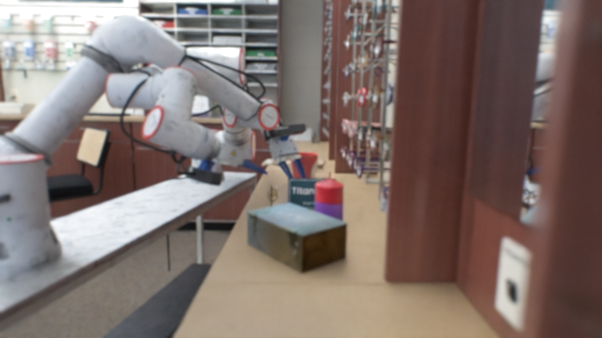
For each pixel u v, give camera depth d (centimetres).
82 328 177.6
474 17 55.6
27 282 69.5
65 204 304.5
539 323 22.5
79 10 325.8
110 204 122.6
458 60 56.6
